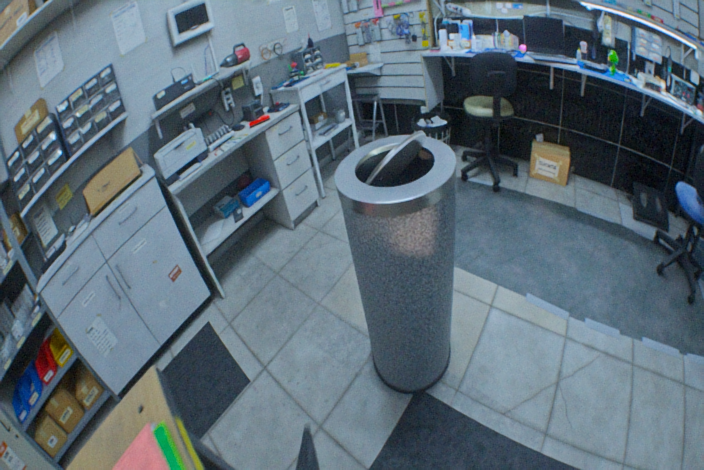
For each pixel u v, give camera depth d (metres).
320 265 1.844
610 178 1.653
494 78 1.580
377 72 2.710
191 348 1.520
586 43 1.328
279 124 1.866
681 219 1.130
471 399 1.022
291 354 1.391
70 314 0.919
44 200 0.889
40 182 0.865
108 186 1.090
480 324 1.265
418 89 2.567
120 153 1.359
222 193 2.099
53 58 0.752
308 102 2.601
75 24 0.815
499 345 1.155
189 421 1.154
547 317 1.163
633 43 1.010
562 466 0.679
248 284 1.860
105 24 1.010
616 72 1.183
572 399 0.843
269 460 0.998
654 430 0.517
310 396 1.202
